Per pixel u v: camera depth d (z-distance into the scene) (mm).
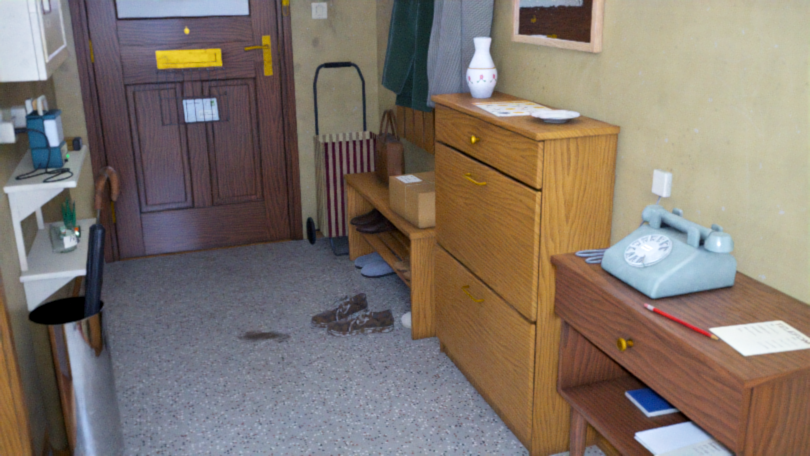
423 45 3149
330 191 3828
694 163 1755
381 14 3887
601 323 1599
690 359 1335
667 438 1629
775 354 1277
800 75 1444
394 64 3173
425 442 2323
